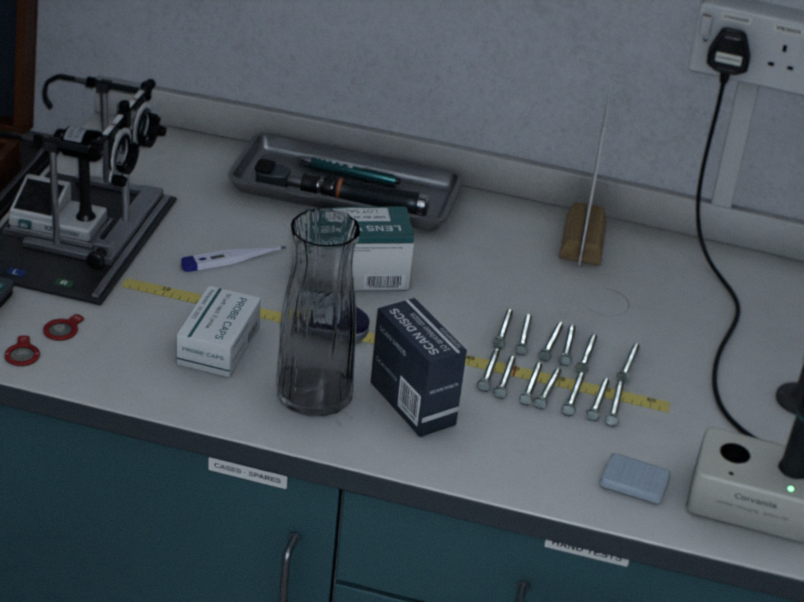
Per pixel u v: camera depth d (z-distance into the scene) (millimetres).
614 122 1866
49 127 2132
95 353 1673
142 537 1735
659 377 1685
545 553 1567
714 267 1841
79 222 1811
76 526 1758
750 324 1771
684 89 1811
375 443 1581
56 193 1758
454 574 1623
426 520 1590
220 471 1636
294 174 1964
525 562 1582
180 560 1738
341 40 1916
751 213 1864
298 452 1565
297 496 1624
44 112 2119
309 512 1632
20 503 1765
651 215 1909
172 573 1755
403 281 1778
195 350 1643
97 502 1723
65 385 1630
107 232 1844
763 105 1789
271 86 1986
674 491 1544
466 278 1812
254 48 1960
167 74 2023
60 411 1625
